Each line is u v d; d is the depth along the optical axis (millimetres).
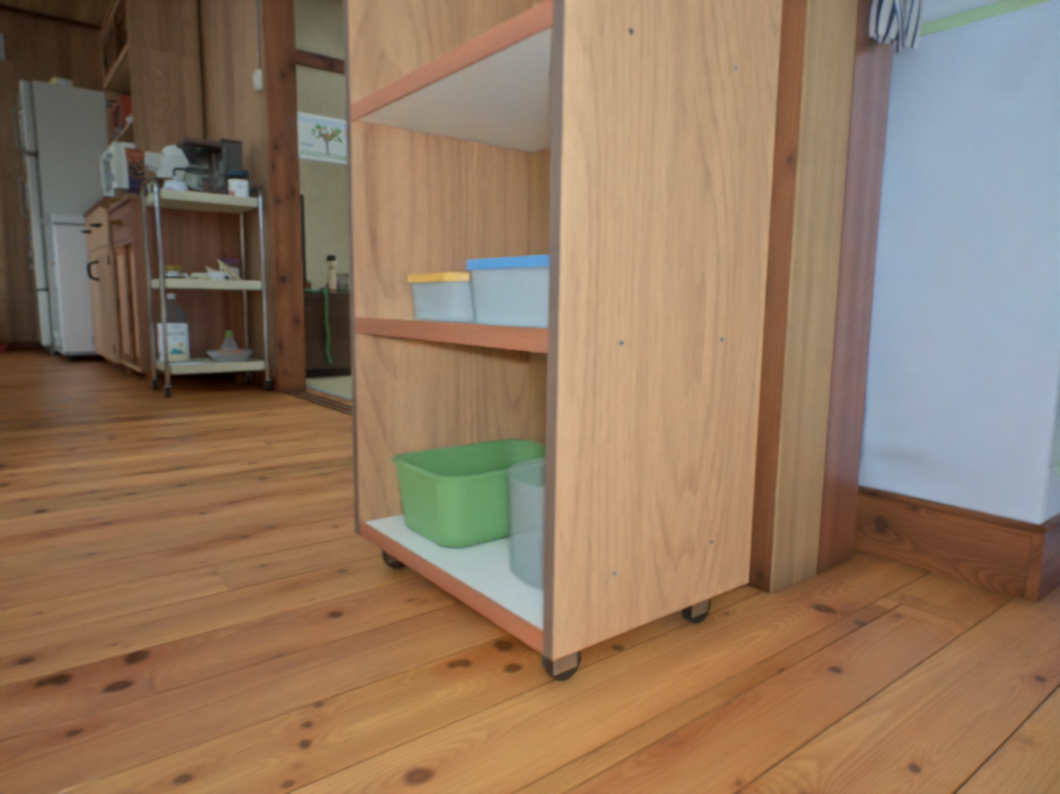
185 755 586
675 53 656
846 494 1027
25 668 720
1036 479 907
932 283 990
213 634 798
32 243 4417
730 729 632
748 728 634
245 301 3037
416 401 1020
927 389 1005
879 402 1062
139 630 805
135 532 1139
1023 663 757
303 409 2428
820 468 971
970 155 940
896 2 859
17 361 4038
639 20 623
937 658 765
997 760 594
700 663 748
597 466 655
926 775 574
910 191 1004
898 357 1034
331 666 732
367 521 993
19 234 4785
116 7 3429
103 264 3444
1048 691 702
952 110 953
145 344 2877
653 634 812
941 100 963
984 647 791
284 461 1649
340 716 644
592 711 657
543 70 708
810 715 656
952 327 973
